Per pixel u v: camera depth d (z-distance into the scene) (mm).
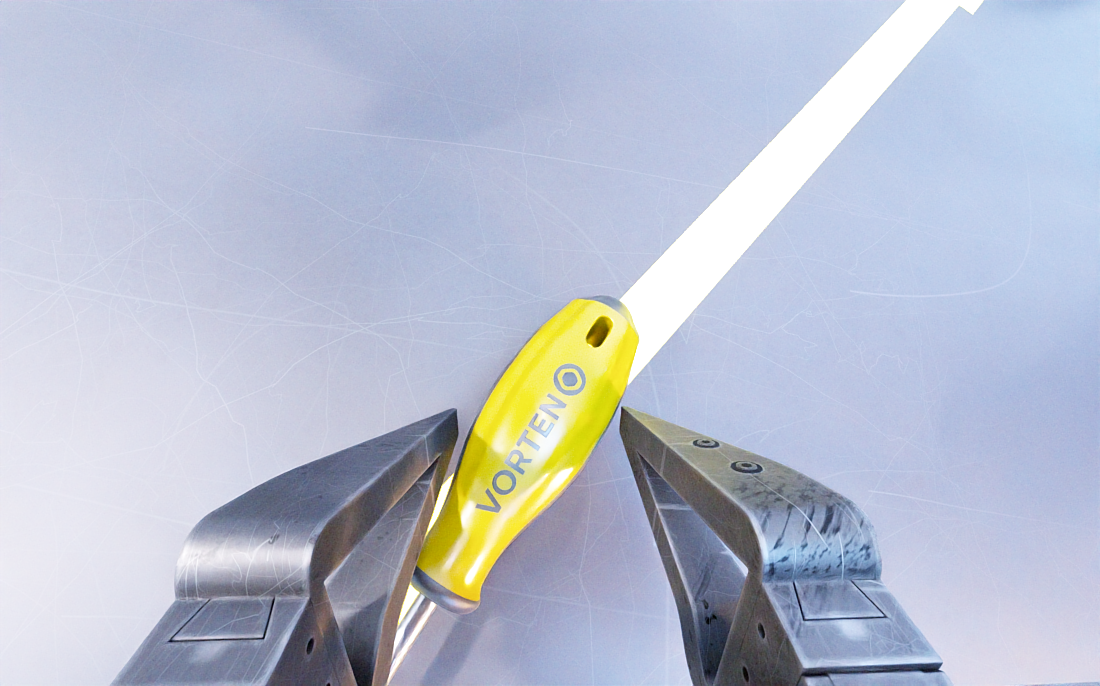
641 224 189
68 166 163
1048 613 163
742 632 75
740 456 96
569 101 203
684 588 99
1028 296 206
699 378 172
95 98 172
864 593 67
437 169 183
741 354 177
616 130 202
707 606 96
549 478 123
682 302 180
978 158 229
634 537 152
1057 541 172
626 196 192
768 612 67
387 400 154
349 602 95
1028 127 241
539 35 213
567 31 216
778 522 70
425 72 197
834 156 215
